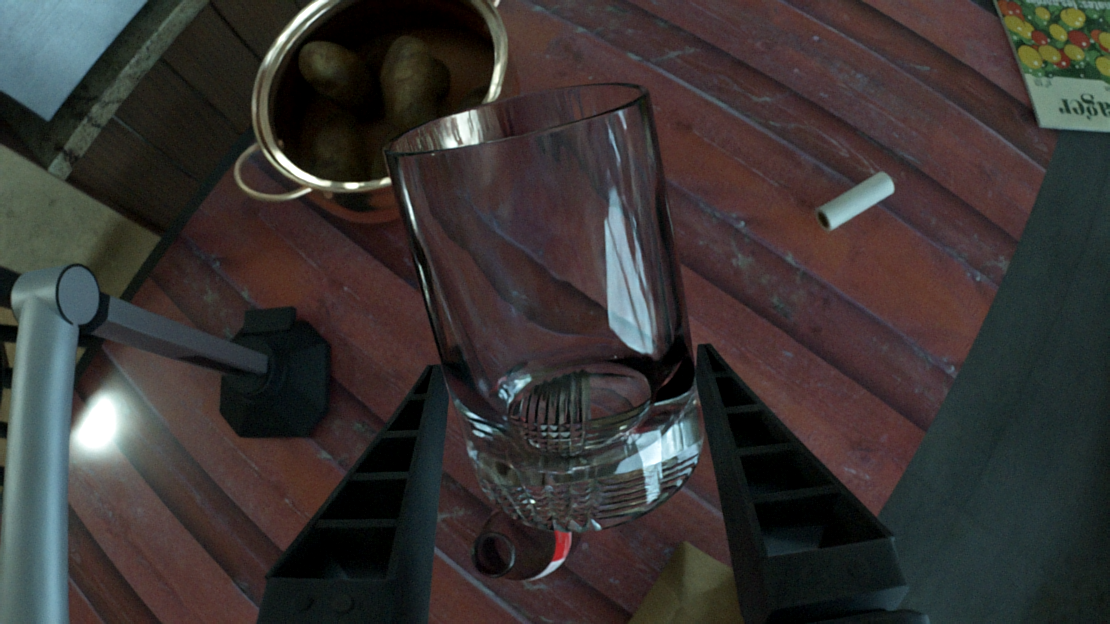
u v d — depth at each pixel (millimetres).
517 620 513
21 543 266
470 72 648
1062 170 555
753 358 547
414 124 544
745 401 170
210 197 657
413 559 143
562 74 641
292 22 554
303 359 566
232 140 846
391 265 608
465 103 583
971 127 576
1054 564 463
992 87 585
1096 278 523
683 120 612
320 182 510
